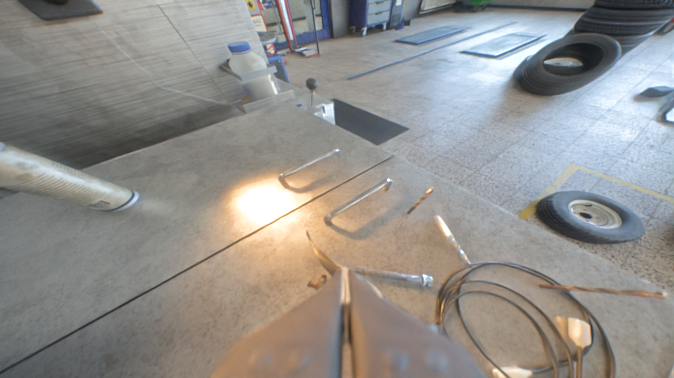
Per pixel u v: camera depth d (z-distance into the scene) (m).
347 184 0.344
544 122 1.581
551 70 1.828
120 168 0.412
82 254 0.286
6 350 0.216
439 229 0.278
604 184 1.152
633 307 0.207
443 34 3.322
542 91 1.801
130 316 0.230
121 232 0.307
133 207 0.339
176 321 0.224
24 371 0.203
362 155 0.392
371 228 0.285
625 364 0.180
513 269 0.238
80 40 0.443
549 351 0.189
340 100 2.034
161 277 0.258
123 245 0.292
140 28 0.479
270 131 0.470
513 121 1.615
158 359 0.203
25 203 0.362
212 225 0.306
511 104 1.788
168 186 0.368
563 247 0.251
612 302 0.211
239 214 0.316
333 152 0.343
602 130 1.472
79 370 0.201
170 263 0.269
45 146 0.543
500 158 1.344
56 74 0.460
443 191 0.321
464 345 0.195
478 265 0.243
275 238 0.284
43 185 0.246
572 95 1.826
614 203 0.960
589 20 1.840
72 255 0.286
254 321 0.219
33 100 0.470
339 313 0.056
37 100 0.473
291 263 0.259
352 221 0.295
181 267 0.265
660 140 1.364
